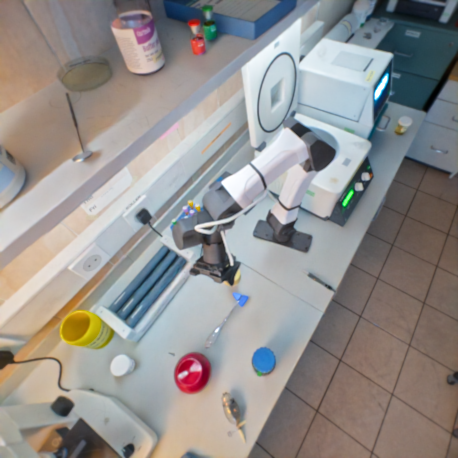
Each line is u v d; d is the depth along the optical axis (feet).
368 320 5.239
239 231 3.048
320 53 3.092
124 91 1.407
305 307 2.566
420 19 5.390
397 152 3.538
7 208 1.035
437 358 4.826
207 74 1.444
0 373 2.155
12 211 1.026
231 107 2.895
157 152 2.445
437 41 5.342
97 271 2.314
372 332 5.120
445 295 5.395
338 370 4.824
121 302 2.433
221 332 2.493
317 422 4.449
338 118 3.187
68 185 1.079
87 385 2.327
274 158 1.735
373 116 2.984
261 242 2.959
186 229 1.783
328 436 4.345
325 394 4.648
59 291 2.102
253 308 2.591
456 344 4.926
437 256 5.837
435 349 4.903
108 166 1.145
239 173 1.801
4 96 1.350
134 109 1.319
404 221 6.343
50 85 1.480
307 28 3.722
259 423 2.115
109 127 1.257
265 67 2.305
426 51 5.557
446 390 4.571
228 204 1.748
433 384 4.626
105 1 1.520
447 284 5.508
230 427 2.113
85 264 2.155
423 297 5.401
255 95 2.369
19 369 2.269
